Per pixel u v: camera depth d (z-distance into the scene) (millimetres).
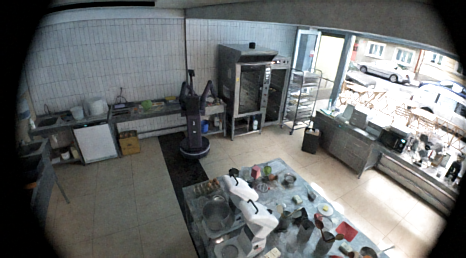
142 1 1909
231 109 4370
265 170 2401
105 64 3511
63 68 3168
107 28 3271
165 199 3065
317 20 1242
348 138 3837
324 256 1595
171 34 3863
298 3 1346
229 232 1760
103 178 3318
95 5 1724
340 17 1097
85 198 2886
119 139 3748
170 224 2684
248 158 4143
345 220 1933
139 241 2407
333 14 1132
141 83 3995
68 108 3483
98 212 2701
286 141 4838
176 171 3654
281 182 2389
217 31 4283
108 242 2326
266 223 1455
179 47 4051
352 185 3590
